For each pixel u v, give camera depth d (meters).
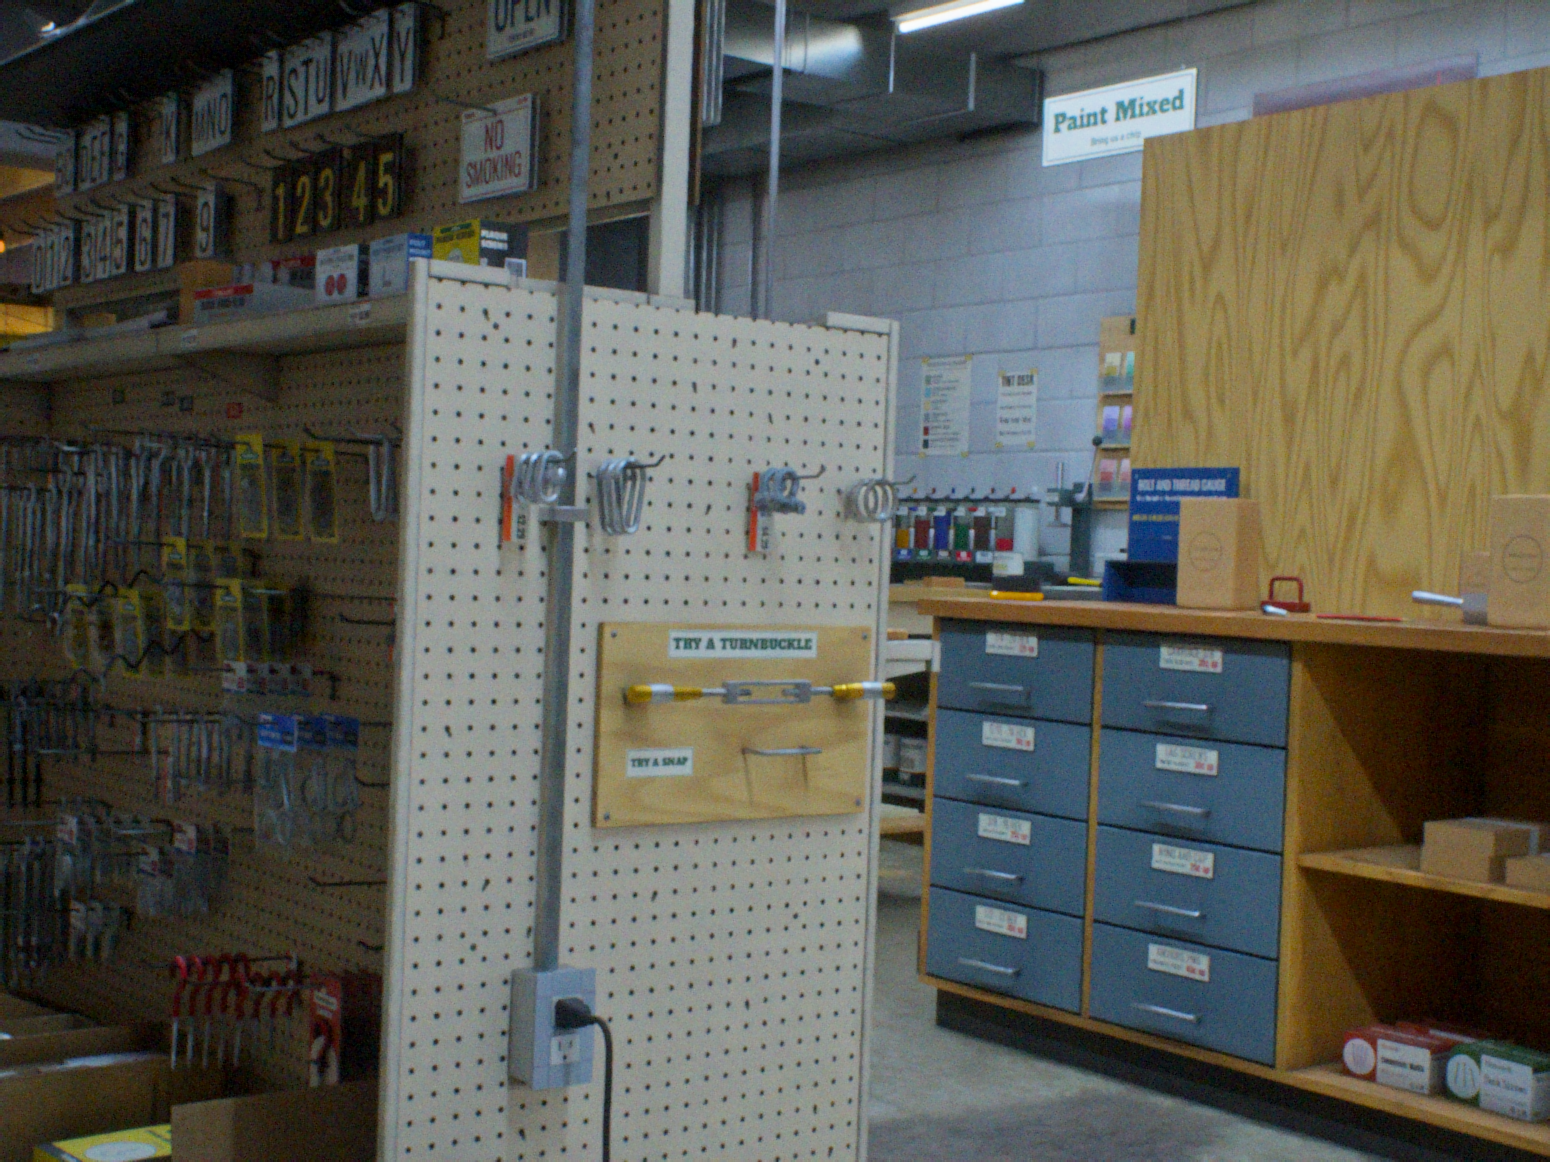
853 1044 2.379
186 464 2.746
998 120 8.302
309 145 2.817
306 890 2.778
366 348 2.677
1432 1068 3.560
